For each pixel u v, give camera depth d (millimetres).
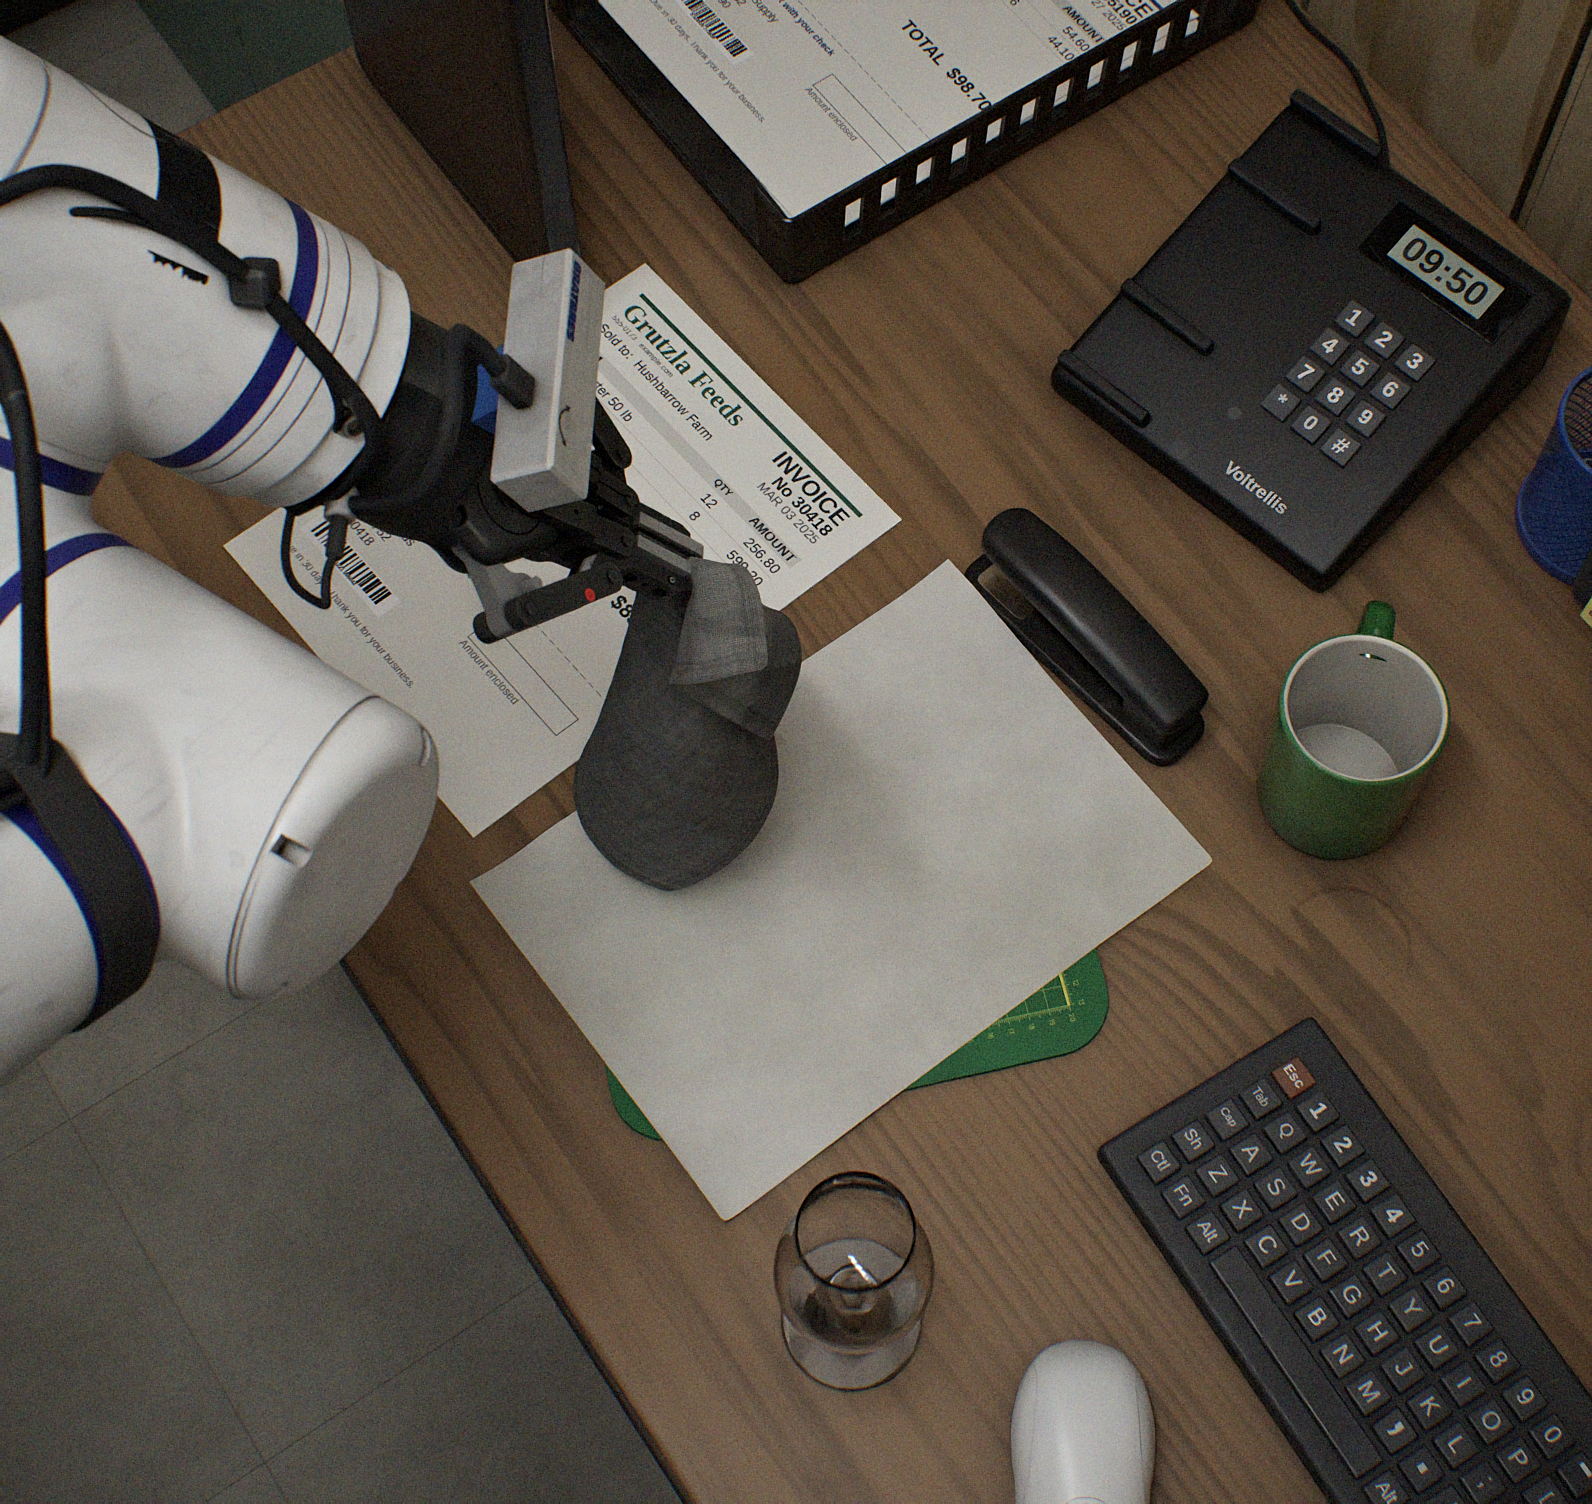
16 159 779
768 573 1352
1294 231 1395
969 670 1328
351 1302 1912
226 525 1360
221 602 811
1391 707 1275
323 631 1330
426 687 1316
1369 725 1300
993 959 1252
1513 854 1288
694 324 1426
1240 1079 1213
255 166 1472
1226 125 1502
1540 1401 1141
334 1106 1982
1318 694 1280
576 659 1326
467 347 860
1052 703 1320
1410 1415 1142
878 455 1390
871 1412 1153
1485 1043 1241
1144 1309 1177
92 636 776
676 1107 1212
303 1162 1961
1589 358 1430
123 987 747
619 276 1442
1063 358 1385
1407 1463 1128
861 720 1313
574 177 1473
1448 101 1599
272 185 1466
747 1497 1134
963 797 1292
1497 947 1264
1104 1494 1105
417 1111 1982
